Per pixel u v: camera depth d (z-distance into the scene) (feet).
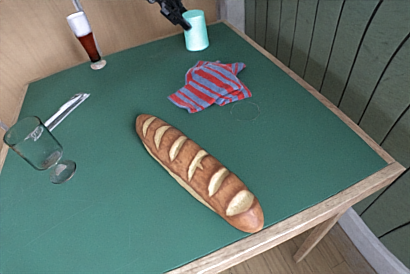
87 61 2.487
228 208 1.043
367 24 1.833
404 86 1.733
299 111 1.574
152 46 2.508
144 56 2.377
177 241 1.100
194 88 1.853
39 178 1.465
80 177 1.430
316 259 2.932
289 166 1.297
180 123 1.644
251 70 1.971
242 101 1.718
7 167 1.571
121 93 1.983
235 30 2.524
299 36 2.722
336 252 2.945
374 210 2.485
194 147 1.271
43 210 1.299
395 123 1.908
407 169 1.951
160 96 1.887
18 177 1.494
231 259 1.027
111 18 3.235
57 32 3.073
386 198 2.266
